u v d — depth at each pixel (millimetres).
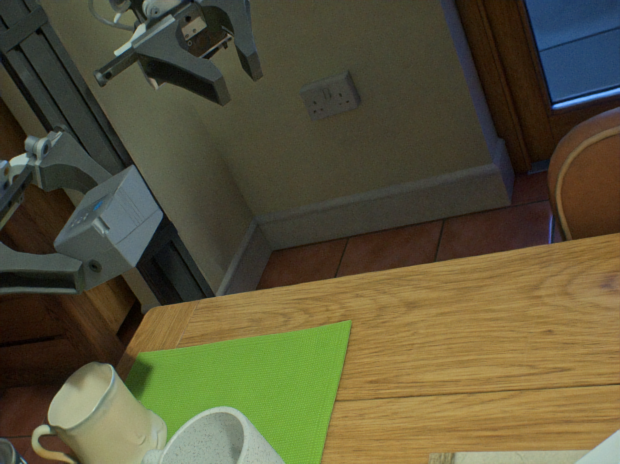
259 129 2123
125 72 1913
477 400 577
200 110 2151
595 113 1901
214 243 2148
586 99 1901
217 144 2209
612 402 521
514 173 2065
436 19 1753
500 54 1887
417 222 2124
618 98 1860
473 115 1876
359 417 623
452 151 1960
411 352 648
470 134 1912
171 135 2042
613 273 604
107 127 895
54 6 1731
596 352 557
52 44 839
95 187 596
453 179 1993
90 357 2264
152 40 594
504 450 534
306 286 790
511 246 1868
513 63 1891
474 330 631
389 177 2078
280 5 1863
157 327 872
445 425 575
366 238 2188
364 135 2019
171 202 2005
